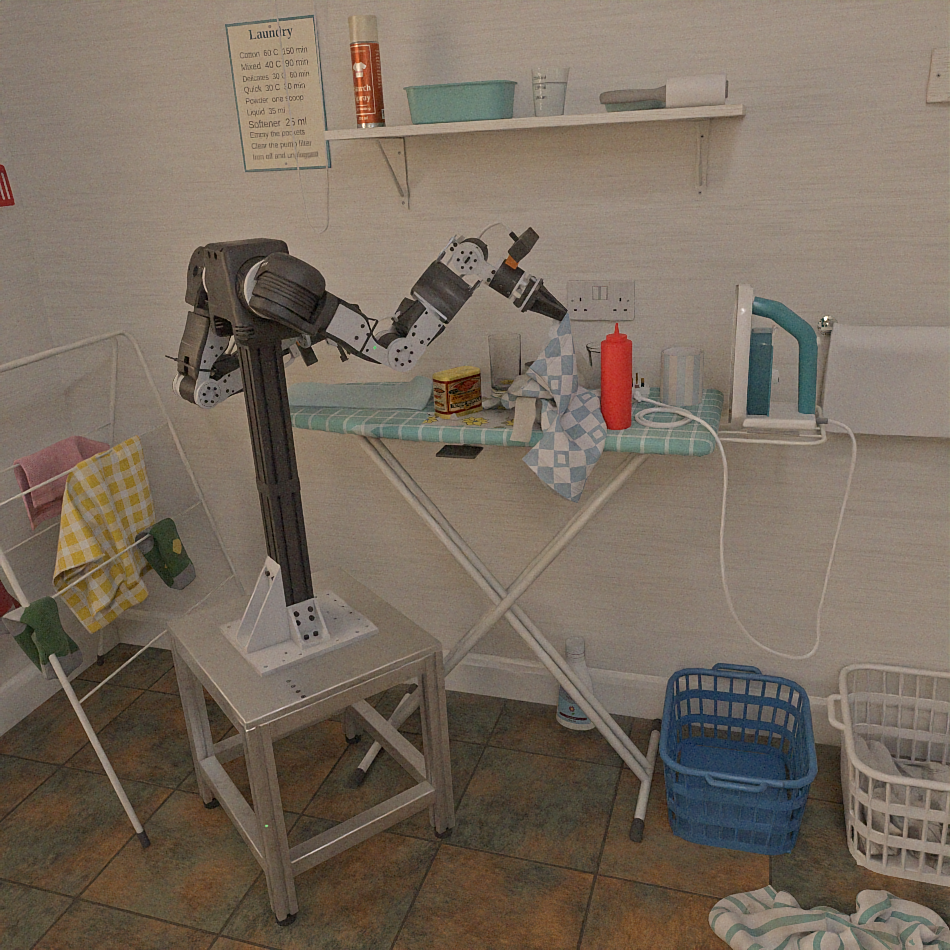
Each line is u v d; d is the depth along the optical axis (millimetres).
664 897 1702
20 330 2297
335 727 2258
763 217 1747
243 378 1602
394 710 2314
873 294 1735
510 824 1906
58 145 2183
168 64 2019
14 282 2269
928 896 1672
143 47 2024
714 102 1539
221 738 2243
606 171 1808
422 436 1681
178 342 2279
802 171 1697
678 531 2037
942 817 1630
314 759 2144
